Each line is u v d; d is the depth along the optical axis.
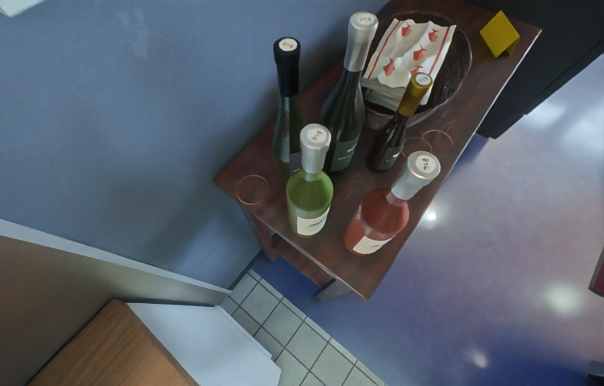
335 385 1.244
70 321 0.519
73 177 0.356
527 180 1.639
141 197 0.480
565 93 1.904
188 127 0.473
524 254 1.459
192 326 0.807
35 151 0.303
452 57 0.693
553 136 1.762
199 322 0.893
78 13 0.264
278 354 1.303
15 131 0.278
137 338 0.546
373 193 0.384
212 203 0.706
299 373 1.268
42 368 0.536
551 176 1.645
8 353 0.445
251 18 0.443
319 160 0.313
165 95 0.396
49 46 0.261
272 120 0.706
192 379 0.537
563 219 1.533
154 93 0.379
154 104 0.390
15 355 0.459
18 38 0.242
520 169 1.671
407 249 1.491
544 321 1.327
